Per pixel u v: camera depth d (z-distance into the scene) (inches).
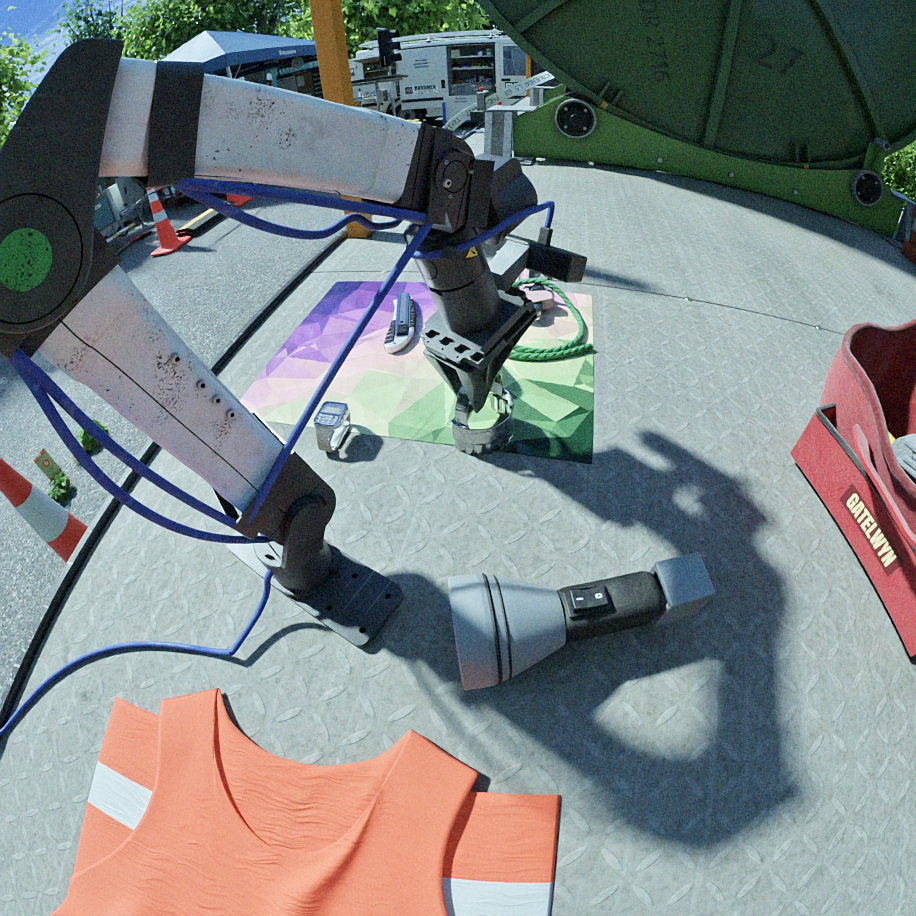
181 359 8.24
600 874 8.96
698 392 22.50
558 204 43.94
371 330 27.90
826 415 16.58
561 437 20.81
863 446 12.83
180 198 224.03
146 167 5.63
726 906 7.22
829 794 8.81
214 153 6.49
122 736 11.67
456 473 19.80
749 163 49.89
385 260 35.41
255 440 10.90
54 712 11.91
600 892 8.53
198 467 9.96
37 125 3.40
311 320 29.54
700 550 16.28
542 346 25.63
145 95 4.70
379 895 8.67
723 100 45.39
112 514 19.10
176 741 11.59
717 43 40.05
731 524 16.90
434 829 10.11
